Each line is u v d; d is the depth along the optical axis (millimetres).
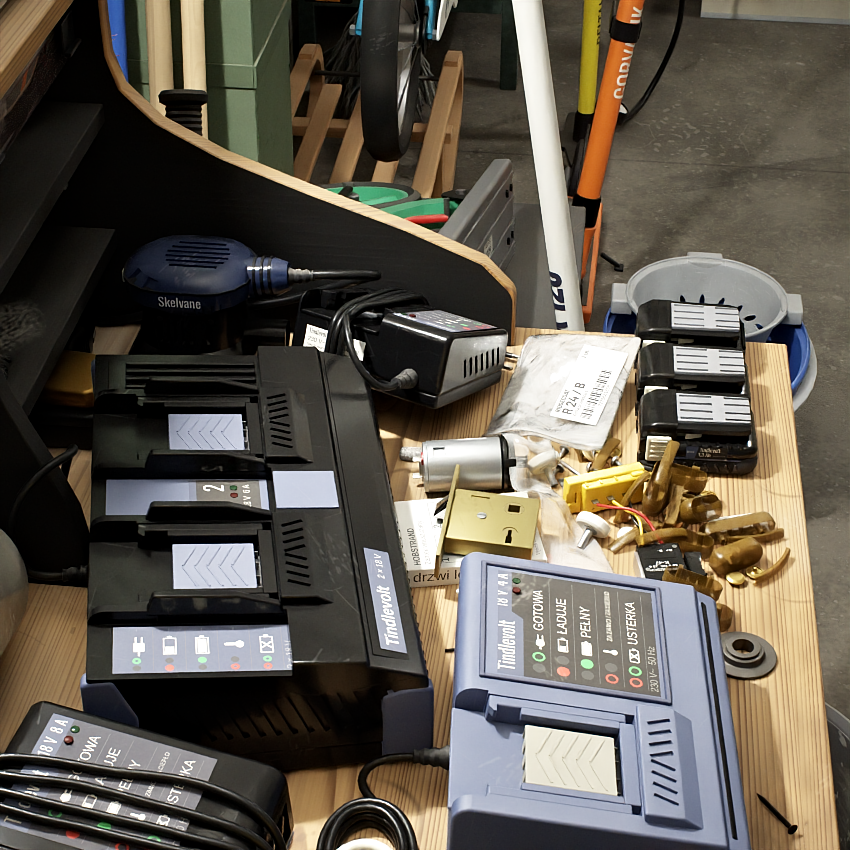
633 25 2560
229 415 1225
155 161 1407
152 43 2089
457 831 932
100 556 1101
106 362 1275
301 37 3689
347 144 2990
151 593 1077
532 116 1510
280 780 980
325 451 1193
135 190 1424
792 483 1314
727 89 3718
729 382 1357
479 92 3696
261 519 1124
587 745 981
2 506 1178
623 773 963
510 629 1044
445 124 3058
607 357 1397
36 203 1243
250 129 2240
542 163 1527
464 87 3717
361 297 1363
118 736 982
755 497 1300
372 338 1328
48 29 1182
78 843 922
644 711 997
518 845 936
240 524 1118
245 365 1284
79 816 935
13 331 1312
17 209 1236
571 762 969
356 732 1053
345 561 1097
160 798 952
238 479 1172
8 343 1299
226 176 1407
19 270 1387
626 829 929
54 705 994
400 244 1425
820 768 1075
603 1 4122
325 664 1020
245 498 1155
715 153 3468
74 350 1414
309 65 3261
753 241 3176
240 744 1046
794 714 1114
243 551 1102
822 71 3800
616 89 2605
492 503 1240
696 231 3205
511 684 1005
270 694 1027
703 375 1364
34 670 1143
